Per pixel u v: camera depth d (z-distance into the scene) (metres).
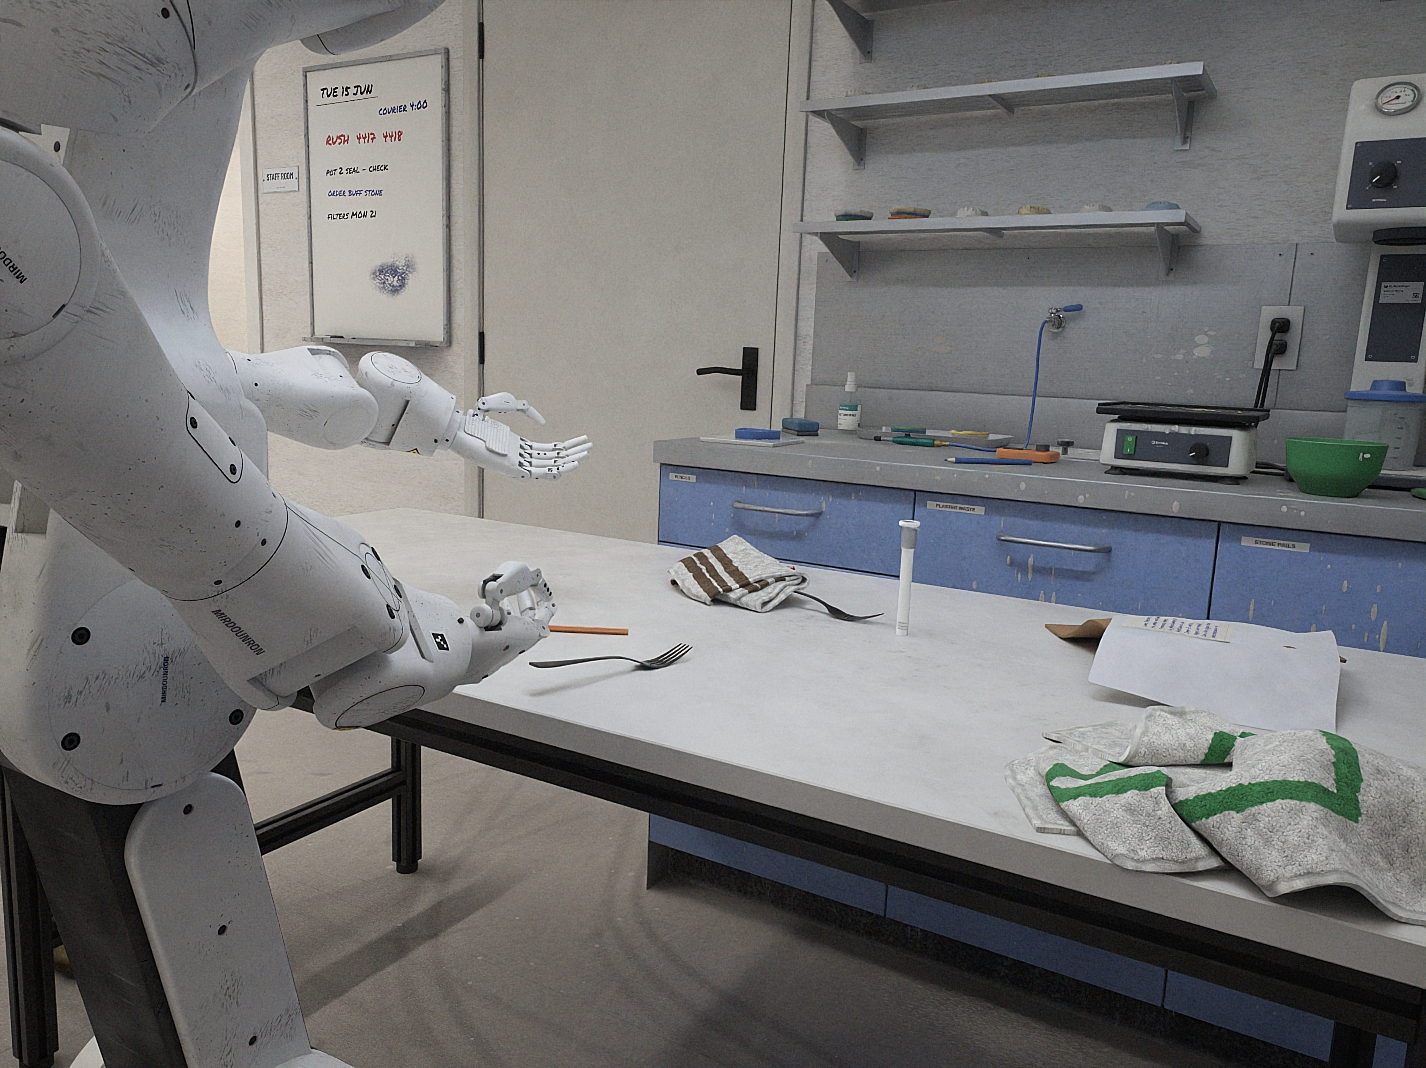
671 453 1.933
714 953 1.910
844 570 1.811
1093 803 0.741
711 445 1.900
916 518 1.732
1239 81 1.966
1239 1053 1.652
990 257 2.231
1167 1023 1.702
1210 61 1.986
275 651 0.598
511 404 1.337
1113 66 2.071
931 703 1.019
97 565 0.607
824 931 1.998
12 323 0.401
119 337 0.447
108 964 0.741
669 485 1.973
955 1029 1.725
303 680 0.636
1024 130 2.169
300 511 0.593
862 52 2.294
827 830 0.828
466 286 2.973
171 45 0.433
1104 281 2.123
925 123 2.270
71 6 0.400
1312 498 1.445
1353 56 1.875
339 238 3.209
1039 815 0.766
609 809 2.486
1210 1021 1.597
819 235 2.225
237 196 6.248
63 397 0.431
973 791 0.815
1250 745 0.751
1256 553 1.484
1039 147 2.158
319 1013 1.702
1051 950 1.709
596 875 2.174
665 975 1.838
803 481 1.829
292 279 3.358
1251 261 1.988
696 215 2.586
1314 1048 1.529
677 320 2.652
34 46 0.393
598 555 1.679
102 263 0.432
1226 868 0.705
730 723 0.941
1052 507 1.618
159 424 0.475
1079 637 1.268
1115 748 0.897
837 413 2.431
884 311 2.365
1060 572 1.624
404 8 0.532
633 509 2.795
